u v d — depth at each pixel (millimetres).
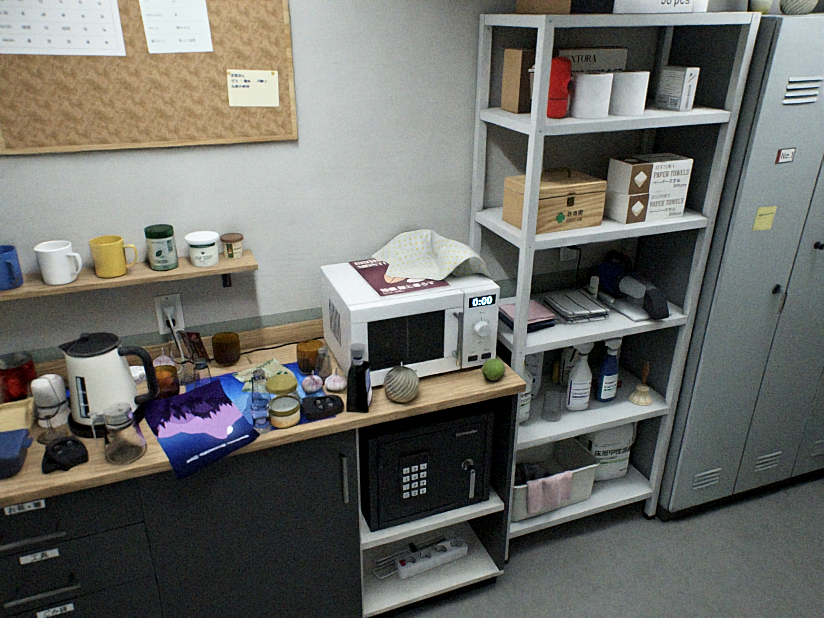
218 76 1688
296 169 1869
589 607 2176
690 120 1865
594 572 2308
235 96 1721
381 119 1903
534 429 2199
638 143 2269
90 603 1627
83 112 1612
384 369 1787
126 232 1770
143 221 1775
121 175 1711
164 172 1745
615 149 2244
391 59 1846
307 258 1988
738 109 1910
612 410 2308
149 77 1633
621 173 1963
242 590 1788
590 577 2288
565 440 2556
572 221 1921
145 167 1724
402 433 1841
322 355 1801
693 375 2253
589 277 2427
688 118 1860
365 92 1855
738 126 1936
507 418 1953
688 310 2174
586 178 1947
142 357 1597
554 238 1859
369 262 1969
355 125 1882
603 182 1911
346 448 1728
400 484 1906
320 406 1684
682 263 2223
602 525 2516
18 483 1453
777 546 2434
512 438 1965
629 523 2528
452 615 2141
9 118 1564
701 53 2026
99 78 1596
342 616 1969
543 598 2206
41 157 1631
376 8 1778
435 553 2197
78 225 1721
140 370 1836
